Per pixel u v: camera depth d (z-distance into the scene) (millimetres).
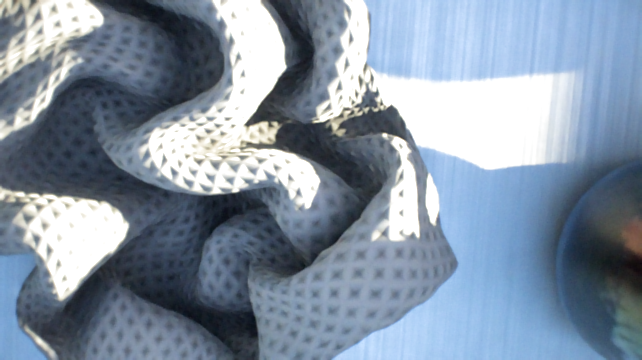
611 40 384
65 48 335
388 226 327
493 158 384
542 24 380
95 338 345
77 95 349
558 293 395
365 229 328
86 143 360
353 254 326
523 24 379
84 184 356
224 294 357
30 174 351
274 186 335
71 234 332
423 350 391
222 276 356
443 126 380
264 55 328
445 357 392
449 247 345
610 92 386
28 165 351
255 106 332
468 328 392
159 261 368
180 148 335
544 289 394
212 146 342
